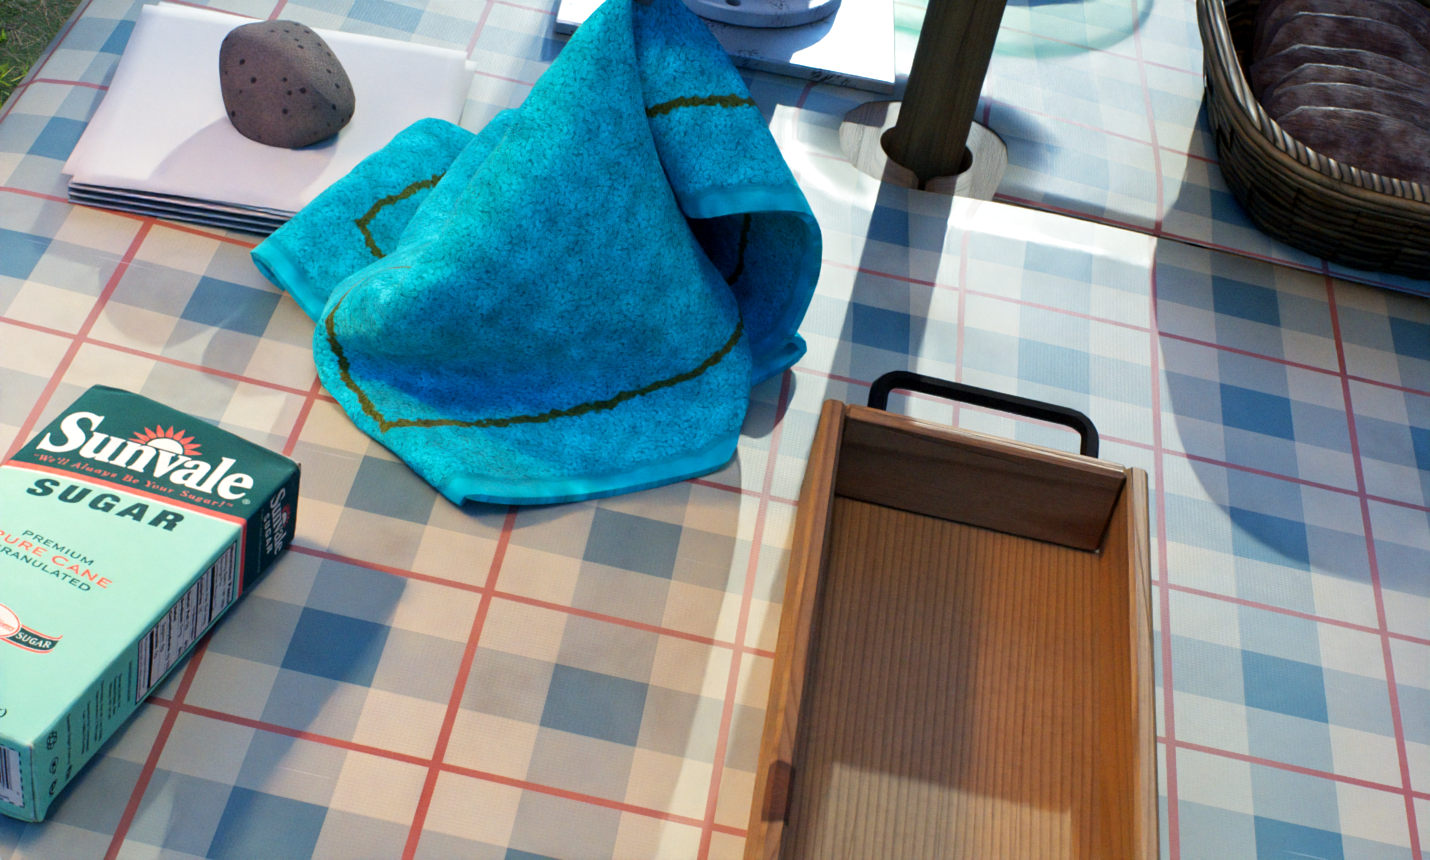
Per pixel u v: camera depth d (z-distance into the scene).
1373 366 1.100
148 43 1.095
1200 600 0.939
